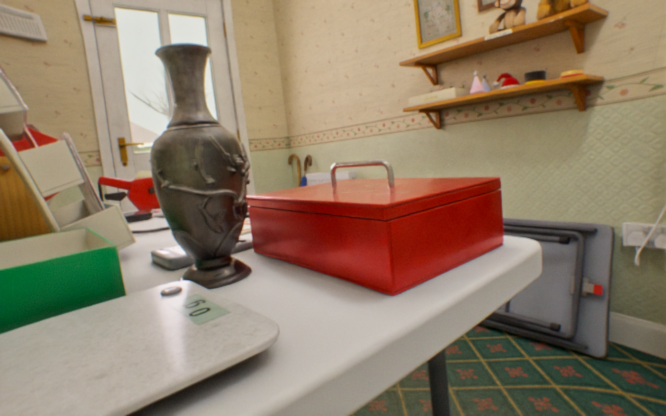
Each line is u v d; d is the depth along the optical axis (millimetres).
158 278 422
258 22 2777
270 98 2862
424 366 1444
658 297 1337
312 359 221
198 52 361
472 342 1573
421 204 316
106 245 359
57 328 258
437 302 281
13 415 173
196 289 315
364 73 2246
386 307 281
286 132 2962
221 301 281
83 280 312
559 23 1299
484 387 1269
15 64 1897
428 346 266
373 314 272
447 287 307
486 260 363
